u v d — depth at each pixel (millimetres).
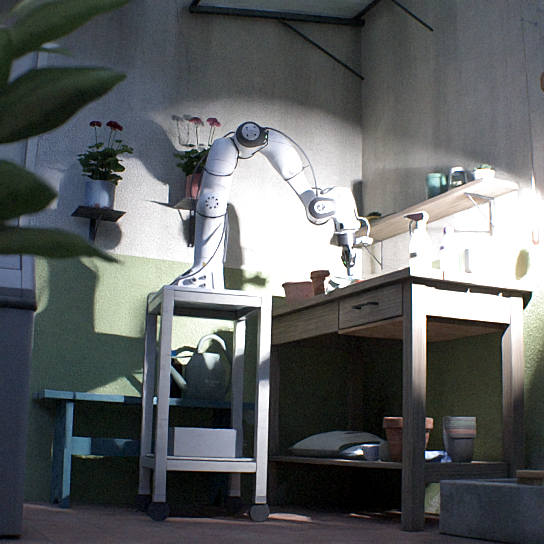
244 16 3990
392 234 3743
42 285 3362
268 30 4050
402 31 3921
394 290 2793
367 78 4189
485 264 2844
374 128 4072
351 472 3723
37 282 3354
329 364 3878
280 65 4045
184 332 3596
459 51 3476
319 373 3847
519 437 2795
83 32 3624
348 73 4215
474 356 3178
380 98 4049
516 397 2817
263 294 2935
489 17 3302
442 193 3328
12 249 1003
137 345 3495
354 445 3240
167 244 3631
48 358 3321
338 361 3901
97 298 3454
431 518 3029
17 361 2072
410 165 3742
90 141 3556
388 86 3990
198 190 3168
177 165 3642
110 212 3381
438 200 3204
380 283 2829
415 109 3750
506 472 2771
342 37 4240
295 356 3808
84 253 980
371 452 2921
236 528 2563
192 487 3490
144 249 3581
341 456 3119
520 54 3103
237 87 3918
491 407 3049
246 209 3828
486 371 3102
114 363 3438
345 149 4124
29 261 2206
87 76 940
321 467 3672
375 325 2891
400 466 2650
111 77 943
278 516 3030
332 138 4102
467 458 2801
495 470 2751
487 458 3032
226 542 2194
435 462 2714
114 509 3045
